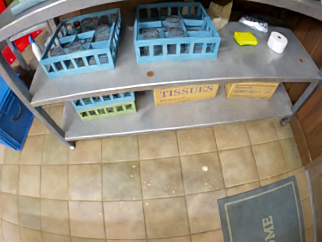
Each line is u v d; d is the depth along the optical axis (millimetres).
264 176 901
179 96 906
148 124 902
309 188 834
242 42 679
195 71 632
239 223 789
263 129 1033
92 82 619
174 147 996
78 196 867
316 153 791
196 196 873
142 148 995
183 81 613
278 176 894
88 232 778
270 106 943
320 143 757
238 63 654
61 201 848
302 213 767
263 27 728
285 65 661
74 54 559
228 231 774
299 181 866
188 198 870
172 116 920
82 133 884
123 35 739
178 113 928
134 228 800
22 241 693
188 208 846
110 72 638
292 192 836
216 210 835
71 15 782
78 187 891
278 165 924
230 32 749
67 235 760
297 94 942
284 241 705
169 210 844
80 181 907
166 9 841
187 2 701
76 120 918
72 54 557
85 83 619
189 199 867
